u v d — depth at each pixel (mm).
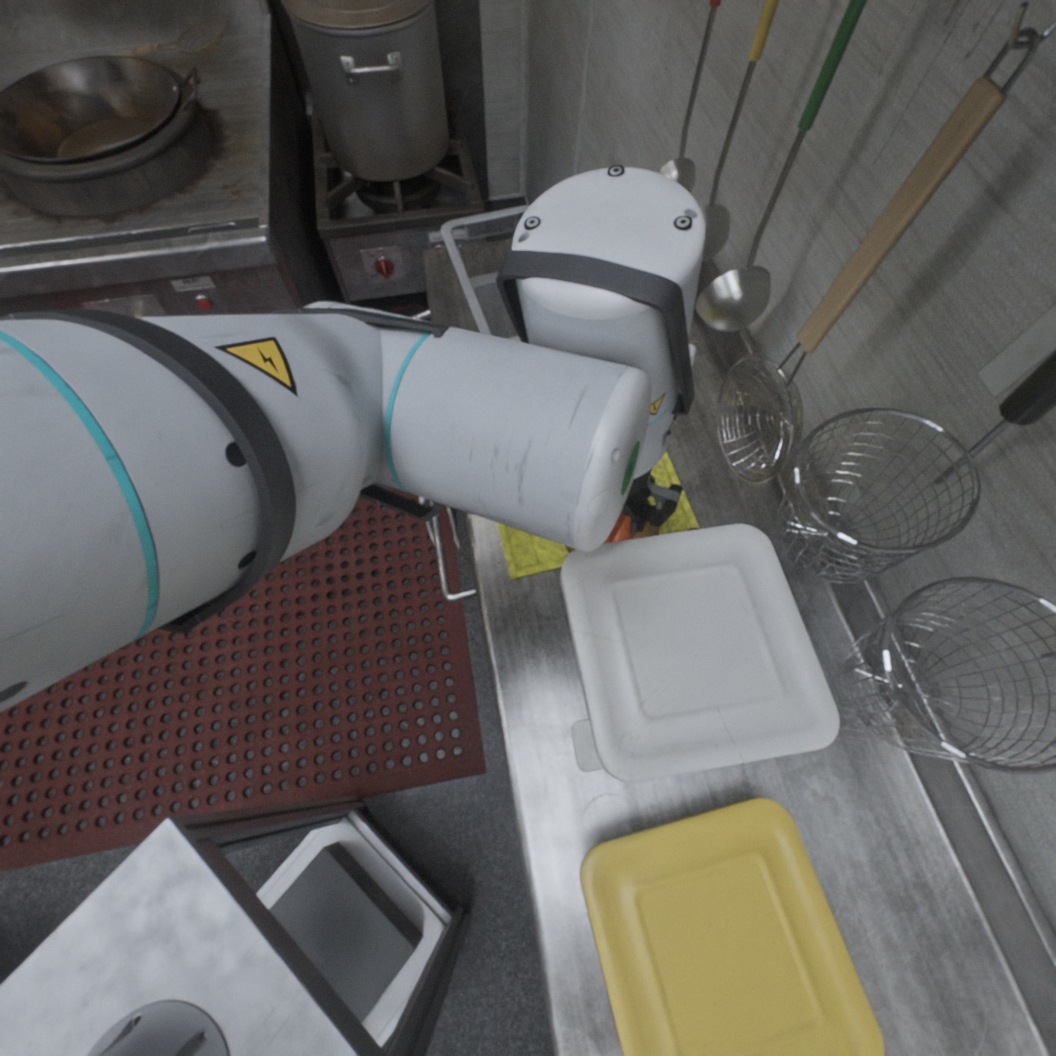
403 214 1443
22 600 122
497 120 1892
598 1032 474
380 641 1513
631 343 271
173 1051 499
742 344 754
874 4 478
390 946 1019
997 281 415
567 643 623
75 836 1302
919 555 534
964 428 463
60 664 140
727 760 394
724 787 559
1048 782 444
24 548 120
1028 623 402
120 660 1494
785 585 453
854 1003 402
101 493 134
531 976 1201
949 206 442
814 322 492
